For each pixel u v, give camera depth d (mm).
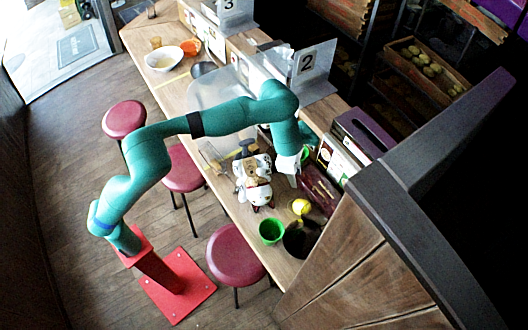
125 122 1714
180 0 1628
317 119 1118
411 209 325
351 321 561
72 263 1823
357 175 346
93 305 1687
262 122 660
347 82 2326
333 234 448
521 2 765
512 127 2755
